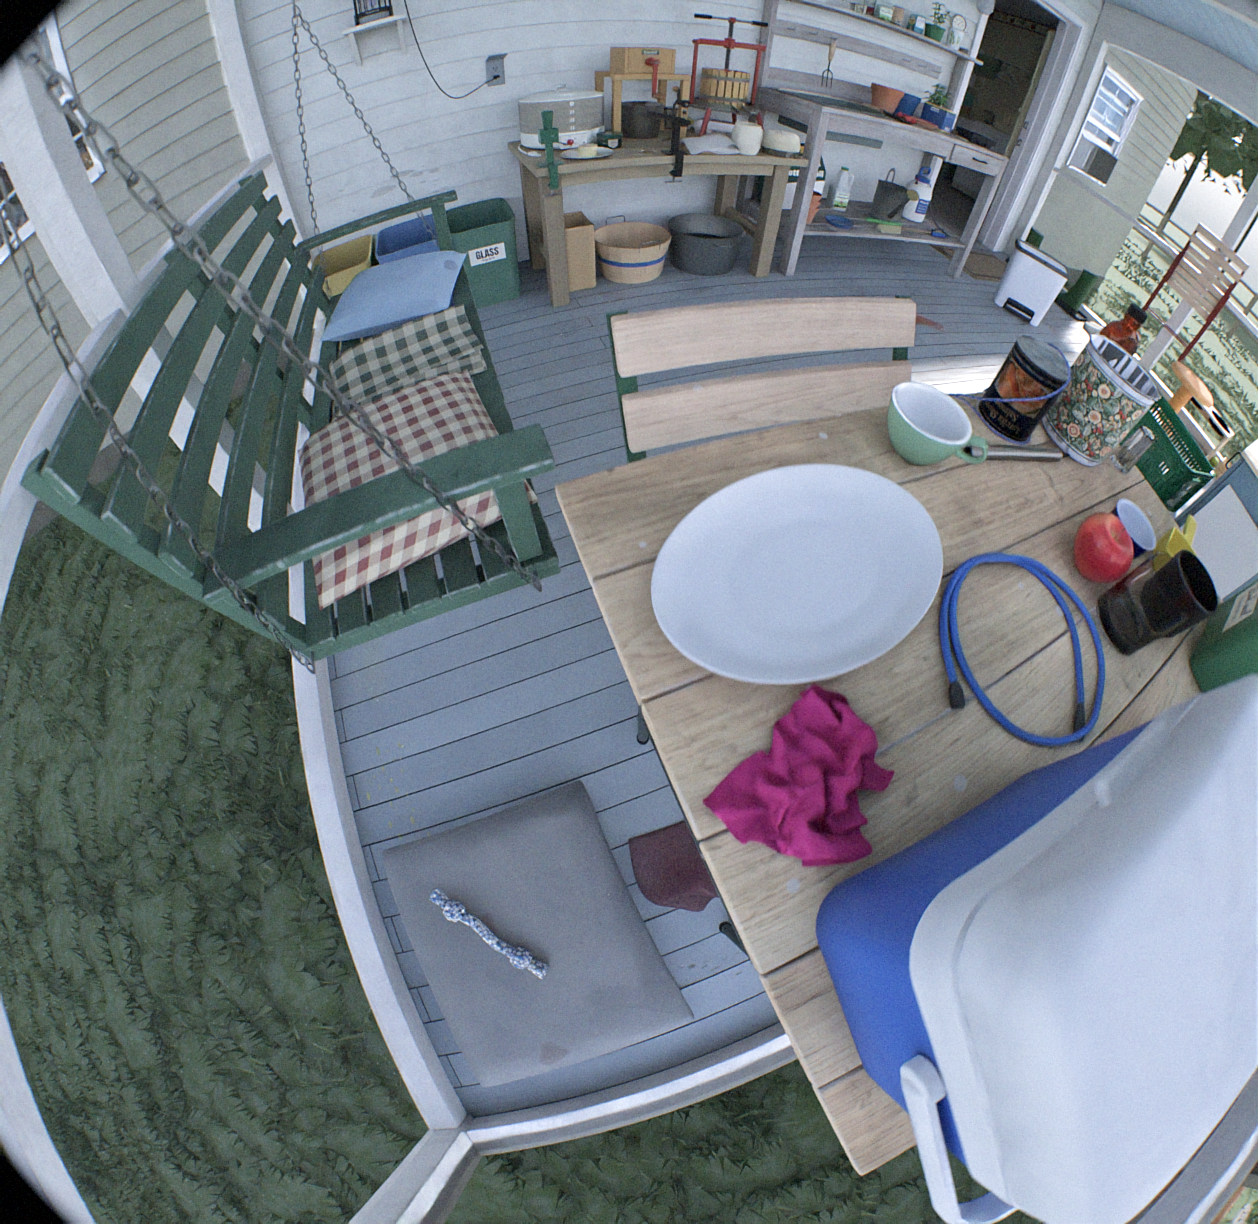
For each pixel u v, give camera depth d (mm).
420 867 826
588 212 1886
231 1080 645
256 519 954
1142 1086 65
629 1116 647
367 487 535
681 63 1302
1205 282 1388
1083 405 476
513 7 892
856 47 1269
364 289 979
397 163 1316
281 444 708
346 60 823
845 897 275
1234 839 104
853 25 1169
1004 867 162
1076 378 474
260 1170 500
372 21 687
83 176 203
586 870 857
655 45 1203
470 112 1253
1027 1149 79
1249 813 108
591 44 1134
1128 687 392
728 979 848
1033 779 305
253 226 662
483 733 1053
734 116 1517
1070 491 511
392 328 942
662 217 2030
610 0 966
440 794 986
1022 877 143
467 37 950
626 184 1813
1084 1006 85
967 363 1825
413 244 1644
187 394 627
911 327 558
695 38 1197
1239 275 1137
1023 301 2076
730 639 384
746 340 514
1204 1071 59
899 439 469
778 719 370
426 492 534
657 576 386
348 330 971
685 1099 670
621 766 1043
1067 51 1103
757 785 346
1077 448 518
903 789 348
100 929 729
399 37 808
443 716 1063
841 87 1484
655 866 947
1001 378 497
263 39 563
